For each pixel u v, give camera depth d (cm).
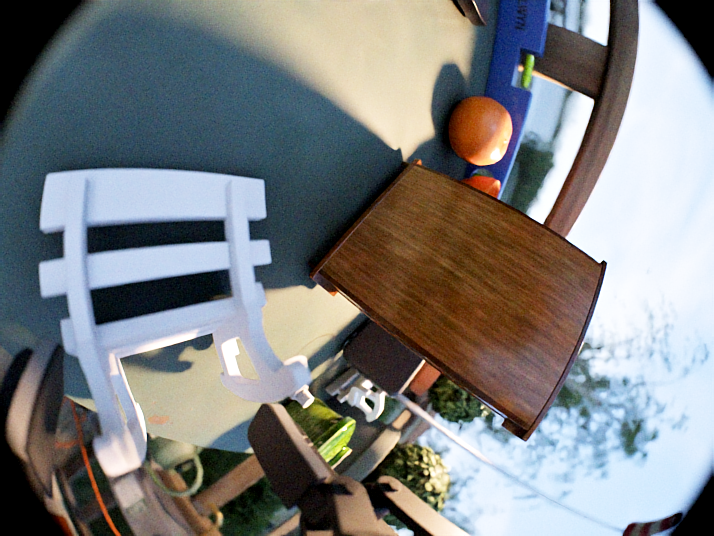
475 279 10.8
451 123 16.1
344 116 9.7
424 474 26.1
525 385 8.3
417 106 13.0
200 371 11.1
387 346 25.1
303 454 5.9
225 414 15.1
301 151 9.3
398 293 11.5
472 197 12.6
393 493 5.6
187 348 9.7
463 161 24.3
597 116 12.9
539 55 12.5
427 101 13.4
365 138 11.7
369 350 24.7
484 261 11.0
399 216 13.3
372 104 10.4
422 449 32.5
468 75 14.8
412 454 29.2
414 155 16.2
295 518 51.9
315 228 12.9
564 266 9.7
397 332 10.8
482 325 9.9
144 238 5.9
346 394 29.4
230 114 6.0
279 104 7.2
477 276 10.8
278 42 5.3
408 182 14.2
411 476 24.9
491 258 11.0
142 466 40.5
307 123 8.6
